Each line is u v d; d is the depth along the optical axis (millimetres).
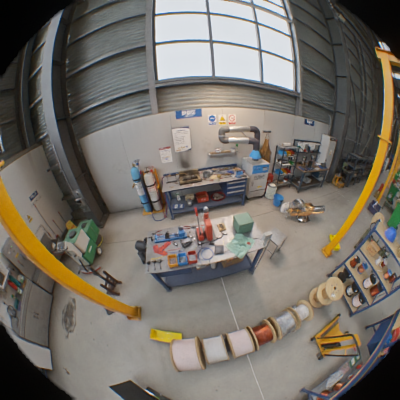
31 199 1515
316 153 3962
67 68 988
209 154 3206
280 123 3123
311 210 2702
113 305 1090
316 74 2242
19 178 1061
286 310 1228
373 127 3904
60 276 553
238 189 3228
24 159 1172
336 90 2407
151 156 3002
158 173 3300
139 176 2954
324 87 2552
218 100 2720
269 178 3712
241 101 2806
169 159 3155
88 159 2533
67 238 1746
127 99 2226
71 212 3259
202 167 3488
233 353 850
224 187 3306
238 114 2830
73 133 2018
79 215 3350
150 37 1289
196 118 2723
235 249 1593
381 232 717
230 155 3451
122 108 2309
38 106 1091
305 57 1896
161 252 1618
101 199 3478
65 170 1989
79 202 2442
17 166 947
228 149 3339
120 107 2267
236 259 2006
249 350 875
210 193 3805
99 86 1758
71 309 1193
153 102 2308
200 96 2599
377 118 3143
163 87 2291
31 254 335
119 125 2362
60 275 558
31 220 1447
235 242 1663
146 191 3234
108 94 1974
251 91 2662
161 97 2409
